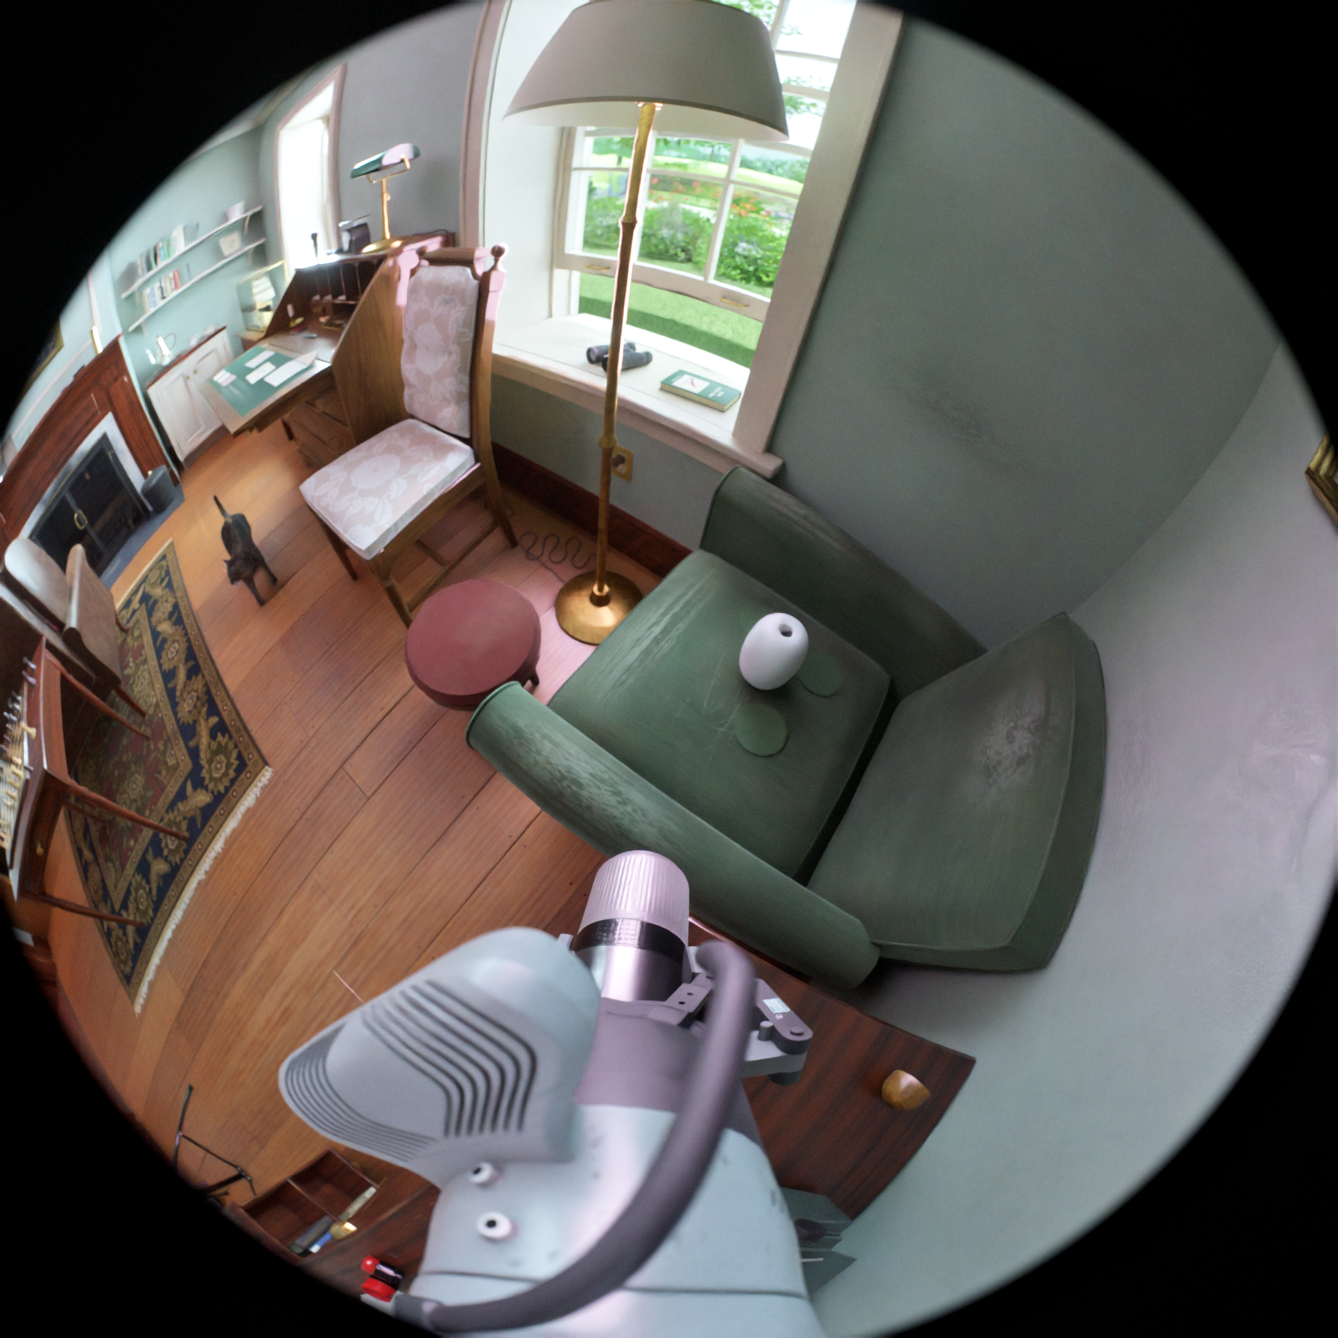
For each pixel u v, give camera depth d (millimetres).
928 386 639
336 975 821
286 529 1458
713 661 890
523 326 1207
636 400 1012
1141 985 175
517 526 1575
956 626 850
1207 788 220
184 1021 500
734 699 863
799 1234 133
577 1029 53
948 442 696
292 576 1359
